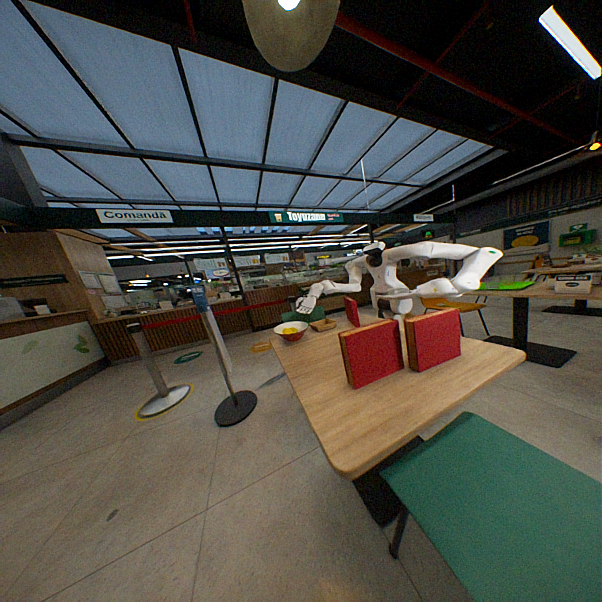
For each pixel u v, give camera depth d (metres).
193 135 2.413
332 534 0.504
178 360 2.035
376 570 0.434
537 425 0.730
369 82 1.974
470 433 0.447
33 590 0.478
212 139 2.519
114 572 0.490
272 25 0.555
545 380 0.966
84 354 1.947
